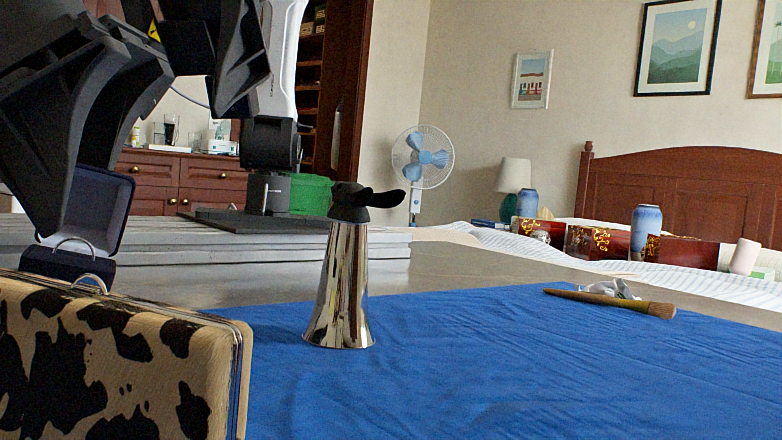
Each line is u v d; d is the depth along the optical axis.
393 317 0.600
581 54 3.682
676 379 0.488
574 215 3.621
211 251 0.793
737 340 0.644
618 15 3.509
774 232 2.849
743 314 0.800
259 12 0.523
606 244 2.597
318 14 5.143
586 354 0.535
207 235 0.786
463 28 4.400
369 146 4.454
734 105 3.037
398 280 0.805
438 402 0.391
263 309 0.582
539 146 3.892
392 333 0.542
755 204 2.905
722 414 0.419
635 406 0.418
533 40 3.944
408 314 0.618
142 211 3.050
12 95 0.353
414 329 0.563
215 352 0.184
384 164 4.563
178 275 0.704
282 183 0.906
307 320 0.558
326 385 0.401
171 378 0.187
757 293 1.755
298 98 5.701
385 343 0.509
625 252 2.646
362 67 4.314
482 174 4.237
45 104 0.367
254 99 0.605
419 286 0.777
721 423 0.402
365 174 4.461
